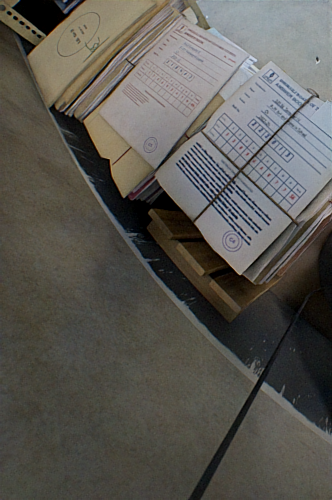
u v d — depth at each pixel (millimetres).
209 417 223
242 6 1067
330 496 212
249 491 169
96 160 512
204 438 194
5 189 231
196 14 931
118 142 472
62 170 370
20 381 118
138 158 462
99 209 390
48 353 151
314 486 215
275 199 404
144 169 455
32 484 81
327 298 746
